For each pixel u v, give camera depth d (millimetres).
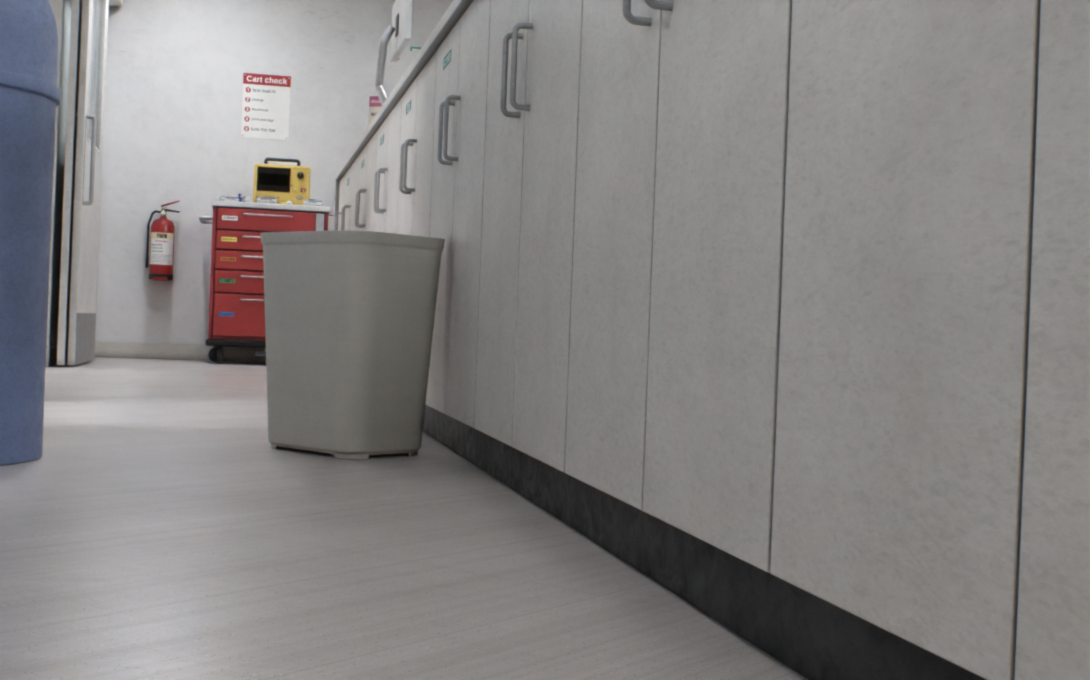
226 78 8599
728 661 1251
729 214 1322
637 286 1620
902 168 975
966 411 877
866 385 1018
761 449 1218
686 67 1469
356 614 1390
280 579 1559
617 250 1713
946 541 895
